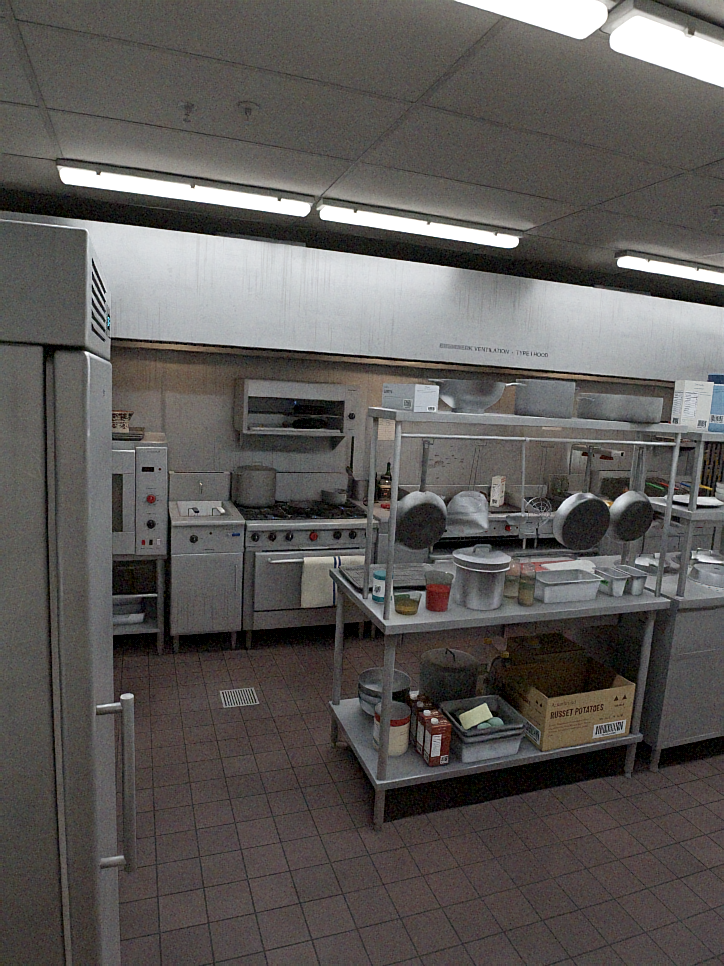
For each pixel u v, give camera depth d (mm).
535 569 3165
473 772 2617
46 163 2795
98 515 1116
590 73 1769
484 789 2834
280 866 2298
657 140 2192
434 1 1482
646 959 1960
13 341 875
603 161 2428
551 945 2006
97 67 1887
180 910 2066
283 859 2334
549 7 1344
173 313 3439
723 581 3072
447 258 4397
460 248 4070
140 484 3793
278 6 1537
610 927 2086
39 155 2692
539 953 1973
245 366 4750
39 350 887
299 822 2546
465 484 5556
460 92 1943
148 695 3508
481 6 1357
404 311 3894
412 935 2024
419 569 3087
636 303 4484
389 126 2235
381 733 2455
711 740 3339
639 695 2901
